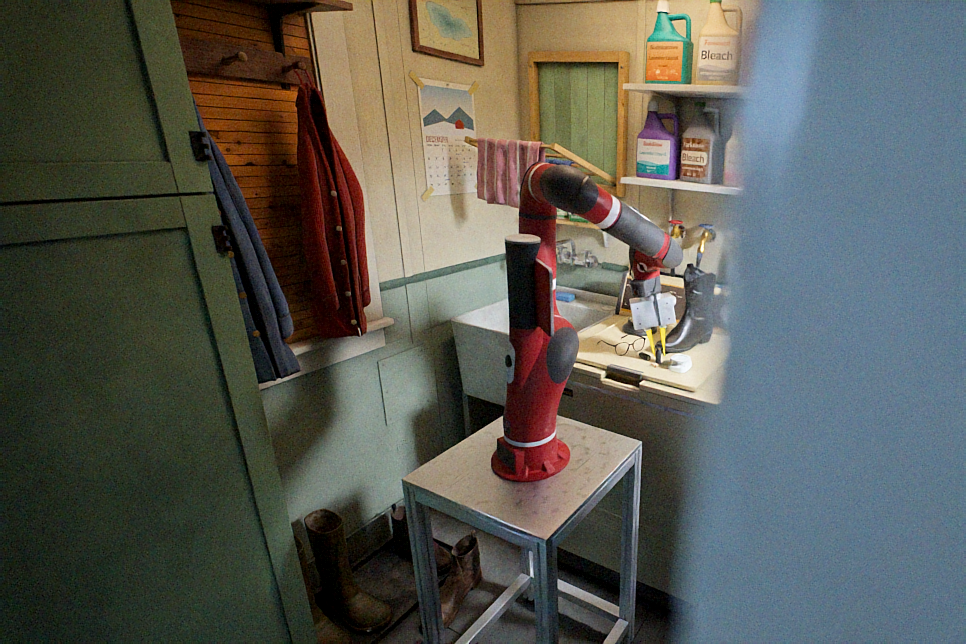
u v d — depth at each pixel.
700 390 1.641
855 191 0.055
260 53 1.457
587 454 1.458
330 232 1.604
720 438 0.073
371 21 1.740
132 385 1.022
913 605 0.066
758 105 0.058
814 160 0.056
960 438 0.058
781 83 0.056
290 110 1.569
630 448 1.499
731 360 0.068
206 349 1.123
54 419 0.932
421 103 1.964
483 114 2.252
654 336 2.006
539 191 1.293
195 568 1.182
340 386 1.883
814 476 0.067
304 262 1.689
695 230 2.252
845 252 0.057
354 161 1.756
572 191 1.233
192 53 1.325
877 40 0.050
